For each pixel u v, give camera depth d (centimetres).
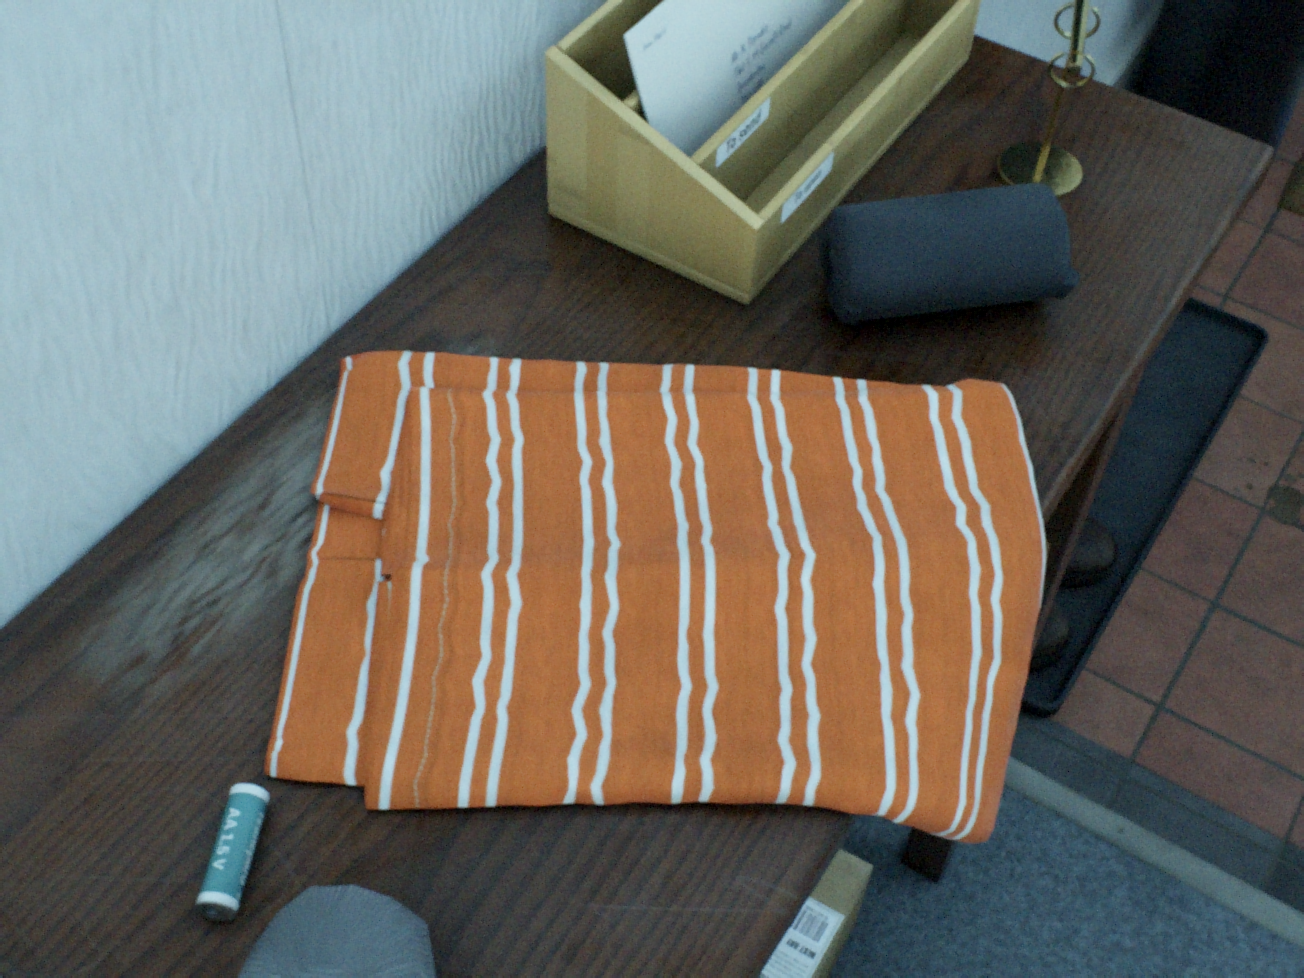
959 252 74.4
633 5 78.9
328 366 74.9
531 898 58.2
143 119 59.6
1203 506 179.0
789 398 72.1
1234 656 166.3
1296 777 157.4
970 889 148.3
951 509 68.9
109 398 65.2
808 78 82.3
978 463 70.5
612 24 77.9
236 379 72.1
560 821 60.2
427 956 52.9
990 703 65.2
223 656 64.4
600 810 60.6
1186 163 86.8
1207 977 143.6
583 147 77.4
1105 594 170.2
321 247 73.2
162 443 69.6
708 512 68.8
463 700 62.4
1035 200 75.7
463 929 57.4
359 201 74.2
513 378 73.7
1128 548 174.3
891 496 69.7
